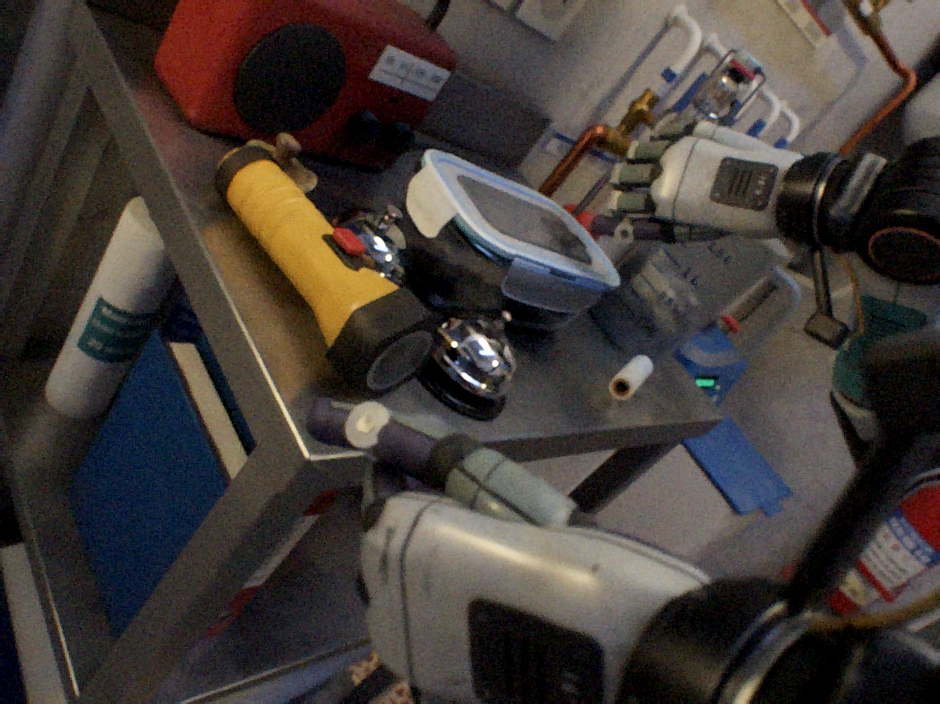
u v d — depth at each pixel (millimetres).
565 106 987
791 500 1963
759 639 157
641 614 177
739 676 152
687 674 155
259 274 459
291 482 384
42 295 721
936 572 1745
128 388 615
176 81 532
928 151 455
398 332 399
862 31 1125
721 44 1060
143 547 598
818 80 1284
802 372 1950
